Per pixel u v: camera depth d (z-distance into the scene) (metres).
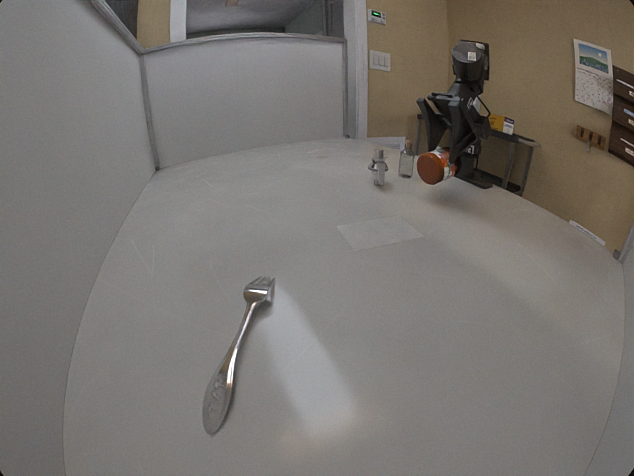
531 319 0.193
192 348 0.196
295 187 0.554
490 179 1.381
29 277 0.118
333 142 1.089
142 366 0.169
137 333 0.202
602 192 0.658
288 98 1.008
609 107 0.423
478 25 0.989
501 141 1.278
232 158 0.886
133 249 0.345
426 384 0.161
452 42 1.265
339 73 1.041
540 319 0.190
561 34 0.479
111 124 0.400
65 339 0.153
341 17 1.492
